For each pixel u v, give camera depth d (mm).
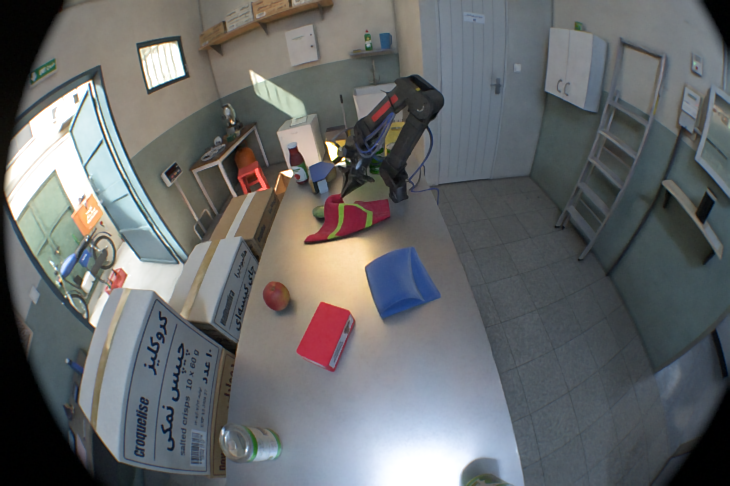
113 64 521
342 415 318
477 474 200
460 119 1857
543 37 1291
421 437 277
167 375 221
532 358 968
